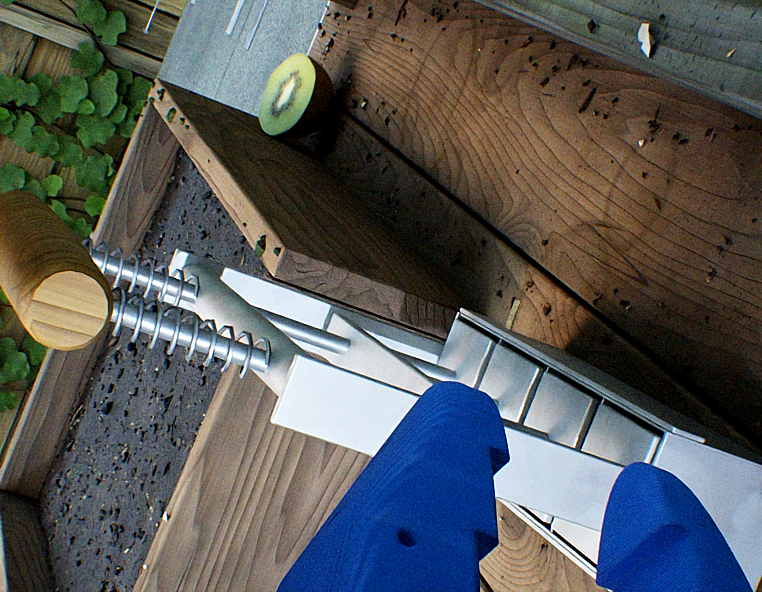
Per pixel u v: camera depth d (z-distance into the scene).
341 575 0.138
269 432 0.859
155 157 1.302
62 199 3.241
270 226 0.874
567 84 0.875
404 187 1.049
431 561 0.142
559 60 0.895
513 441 0.552
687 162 0.732
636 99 0.797
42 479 1.347
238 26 2.527
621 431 0.591
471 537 0.146
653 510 0.163
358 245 0.929
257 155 1.110
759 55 0.377
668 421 0.578
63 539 1.237
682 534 0.162
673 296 0.705
